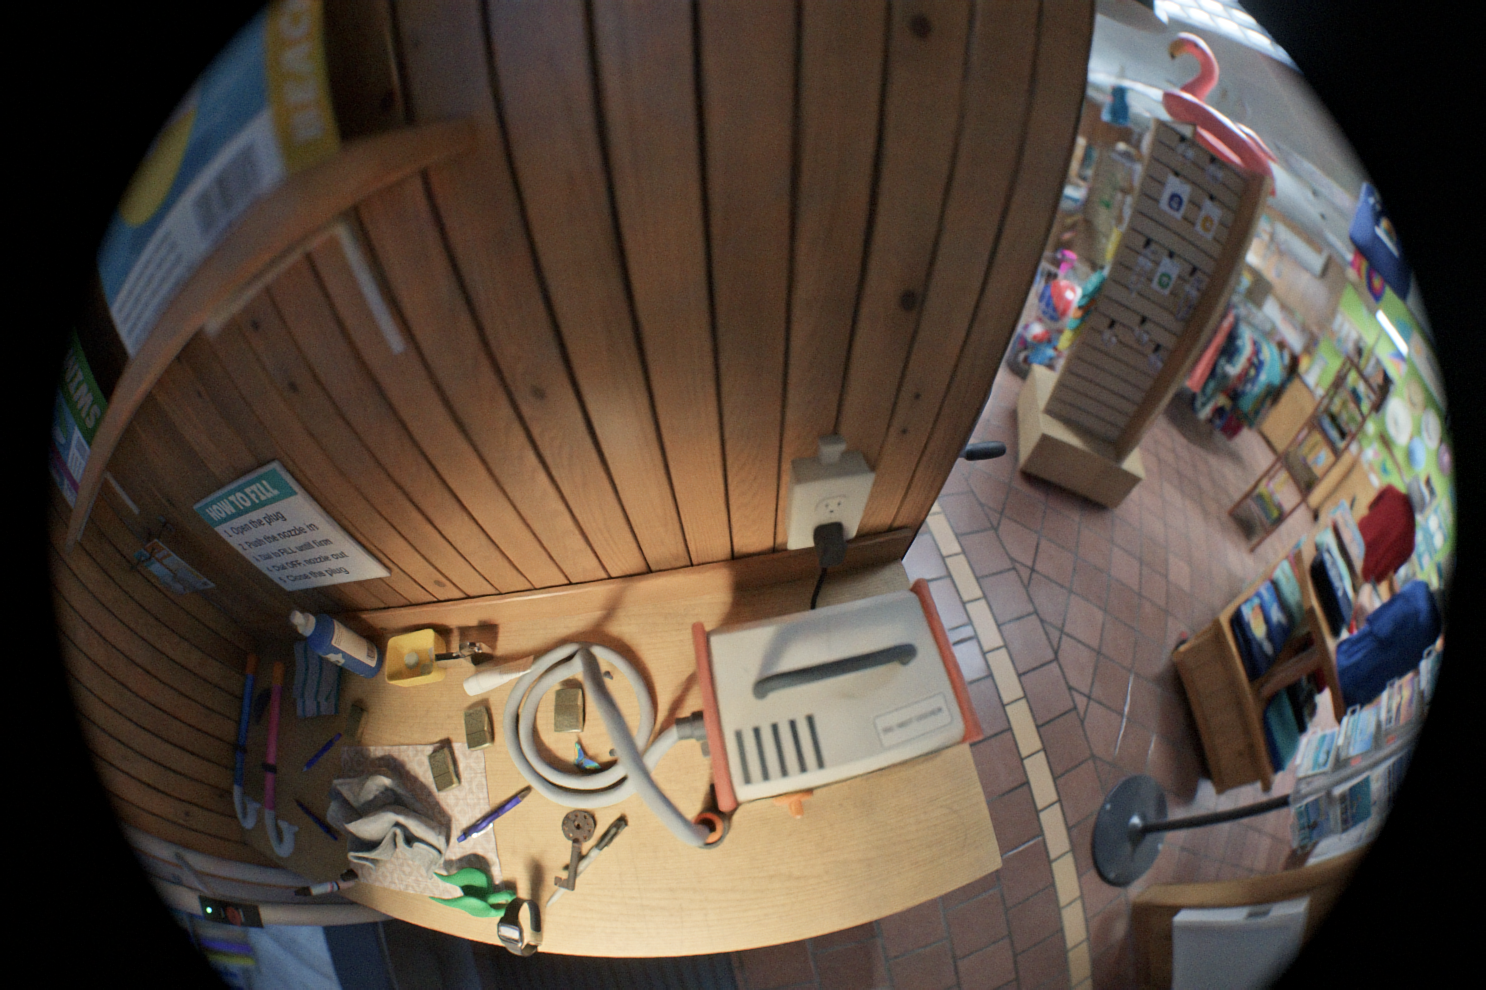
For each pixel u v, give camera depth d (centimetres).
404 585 45.0
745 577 55.5
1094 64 152.9
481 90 11.5
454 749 43.0
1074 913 69.5
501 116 13.6
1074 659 125.5
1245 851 51.2
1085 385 141.7
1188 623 126.6
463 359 24.7
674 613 56.3
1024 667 126.0
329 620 39.7
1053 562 150.5
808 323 28.9
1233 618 82.5
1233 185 44.9
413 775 39.7
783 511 47.7
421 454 30.2
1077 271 308.5
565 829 38.5
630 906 33.7
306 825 29.6
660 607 56.8
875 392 35.5
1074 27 8.7
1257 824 56.1
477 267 20.0
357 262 15.5
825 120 17.2
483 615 51.7
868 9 11.1
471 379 26.2
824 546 42.7
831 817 40.5
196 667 27.4
